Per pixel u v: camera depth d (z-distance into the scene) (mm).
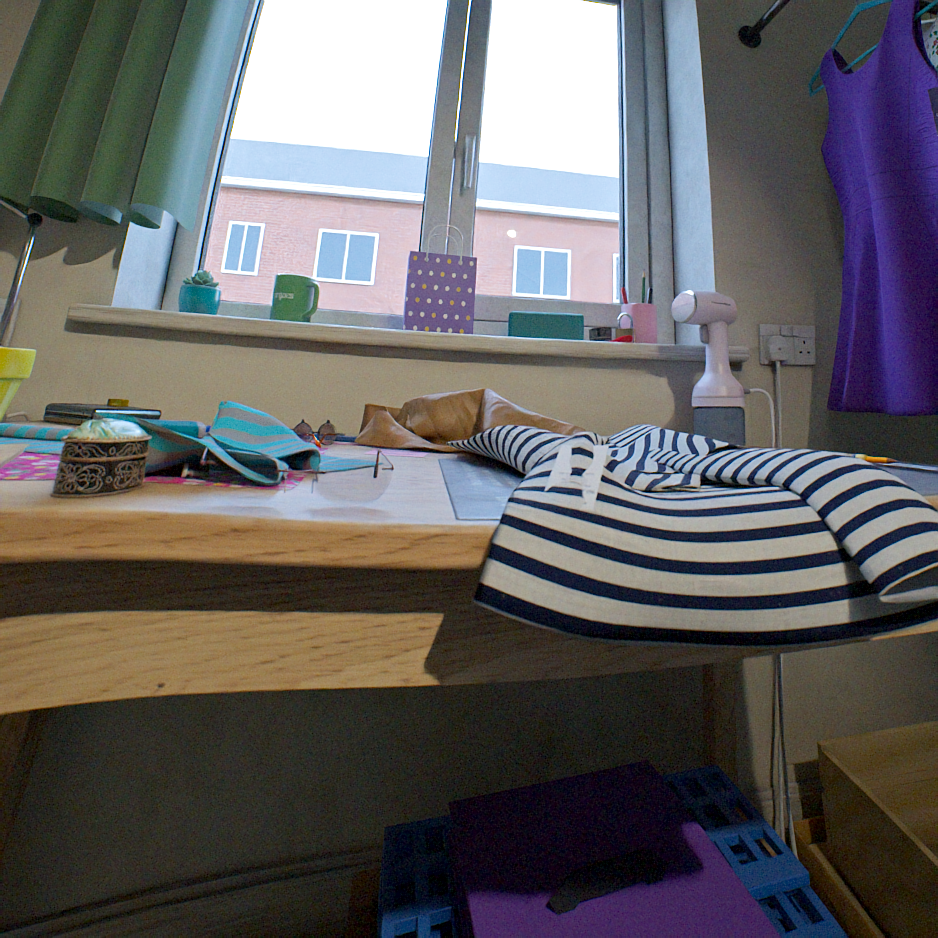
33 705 295
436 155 1400
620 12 1685
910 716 1079
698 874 543
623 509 351
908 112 1043
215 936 757
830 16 1557
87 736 789
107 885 756
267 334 971
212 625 324
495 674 353
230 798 807
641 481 449
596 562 321
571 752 929
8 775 691
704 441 561
